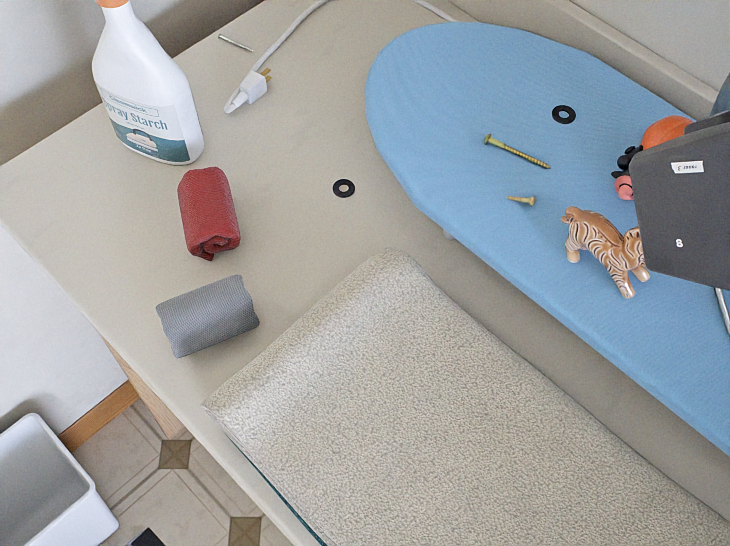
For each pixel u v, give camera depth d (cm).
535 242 73.3
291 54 97.6
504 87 83.6
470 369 70.7
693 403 65.2
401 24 100.6
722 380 66.3
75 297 79.5
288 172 88.0
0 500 146.3
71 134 90.6
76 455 163.5
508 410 69.0
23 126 101.1
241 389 67.1
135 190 86.5
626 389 74.9
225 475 161.6
